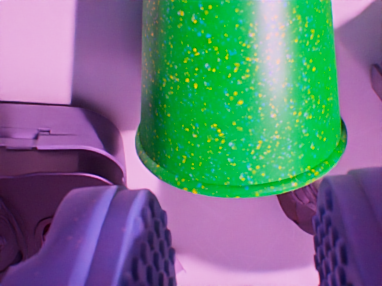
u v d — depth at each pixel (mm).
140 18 208
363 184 57
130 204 60
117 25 209
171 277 79
